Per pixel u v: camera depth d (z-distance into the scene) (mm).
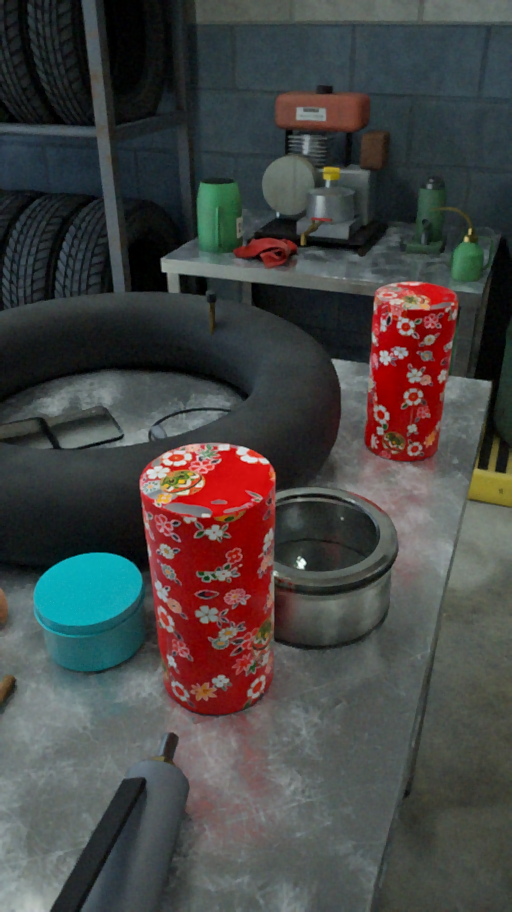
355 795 433
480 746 1413
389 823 419
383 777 443
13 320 862
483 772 1364
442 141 2269
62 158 2764
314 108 2103
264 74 2356
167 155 2610
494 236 2261
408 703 491
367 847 406
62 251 2284
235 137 2492
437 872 1205
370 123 2317
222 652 453
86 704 492
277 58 2317
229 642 450
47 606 505
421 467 743
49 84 2000
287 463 633
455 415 837
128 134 2103
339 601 510
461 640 1652
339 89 2299
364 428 812
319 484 718
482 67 2130
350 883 389
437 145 2280
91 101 2023
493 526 2014
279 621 527
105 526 568
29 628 553
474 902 1162
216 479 425
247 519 407
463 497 697
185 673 468
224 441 615
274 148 2464
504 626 1688
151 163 2647
